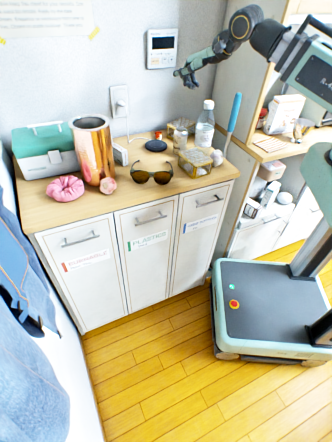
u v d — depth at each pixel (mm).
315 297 1274
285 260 1759
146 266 1123
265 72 871
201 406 1157
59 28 787
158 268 1180
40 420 251
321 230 1118
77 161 884
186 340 1358
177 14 899
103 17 816
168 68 1012
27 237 828
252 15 605
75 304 1085
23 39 770
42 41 792
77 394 814
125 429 1089
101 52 879
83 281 999
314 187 710
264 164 1205
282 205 1391
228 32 657
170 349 1323
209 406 1159
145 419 1116
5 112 877
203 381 1227
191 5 899
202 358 1299
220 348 1179
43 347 595
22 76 830
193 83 841
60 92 907
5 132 919
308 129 1026
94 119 787
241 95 928
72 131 723
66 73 876
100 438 982
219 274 1346
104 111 1019
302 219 1570
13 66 803
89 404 983
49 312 429
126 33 872
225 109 1111
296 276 1335
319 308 1233
